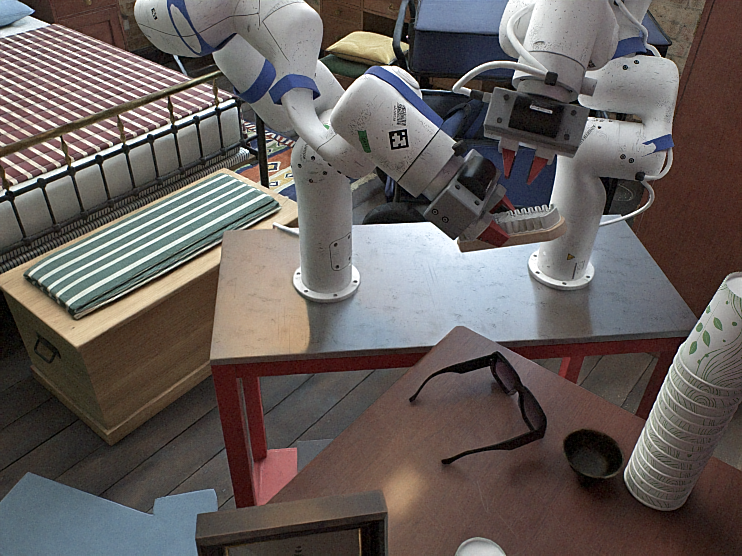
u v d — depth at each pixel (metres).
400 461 0.894
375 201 3.265
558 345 1.163
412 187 0.725
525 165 2.623
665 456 0.791
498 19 2.289
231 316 1.171
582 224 1.178
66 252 2.069
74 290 1.927
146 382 2.107
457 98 2.931
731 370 0.692
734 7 1.779
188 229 2.187
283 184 3.353
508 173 0.739
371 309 1.195
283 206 2.382
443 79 3.600
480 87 3.476
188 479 2.000
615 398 2.297
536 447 0.918
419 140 0.703
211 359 1.089
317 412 2.215
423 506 0.841
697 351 0.709
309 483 0.864
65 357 1.972
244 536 0.578
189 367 2.243
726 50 1.840
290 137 3.781
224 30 0.833
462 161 0.724
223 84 4.351
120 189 2.370
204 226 2.205
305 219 1.125
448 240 1.371
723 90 1.893
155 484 1.984
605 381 2.359
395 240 1.366
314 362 1.122
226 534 0.577
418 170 0.708
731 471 0.895
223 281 1.247
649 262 1.329
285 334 1.138
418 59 2.284
